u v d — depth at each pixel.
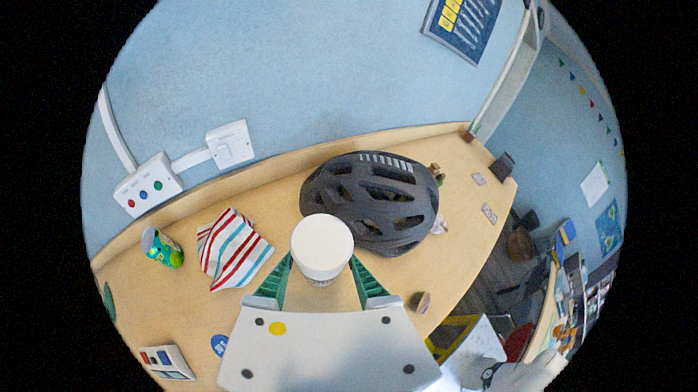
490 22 0.248
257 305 0.089
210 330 0.173
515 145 1.603
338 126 0.432
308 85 0.292
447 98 0.586
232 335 0.054
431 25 0.251
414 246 0.308
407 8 0.207
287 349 0.058
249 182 0.369
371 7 0.190
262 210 0.366
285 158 0.385
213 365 0.119
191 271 0.230
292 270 0.305
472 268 0.373
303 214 0.376
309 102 0.327
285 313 0.084
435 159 0.627
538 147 1.273
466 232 0.443
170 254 0.191
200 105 0.184
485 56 0.440
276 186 0.413
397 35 0.270
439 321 0.280
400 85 0.416
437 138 0.744
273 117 0.306
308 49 0.227
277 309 0.098
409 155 0.600
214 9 0.069
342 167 0.316
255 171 0.357
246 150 0.291
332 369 0.050
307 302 0.274
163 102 0.121
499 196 0.602
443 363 0.299
